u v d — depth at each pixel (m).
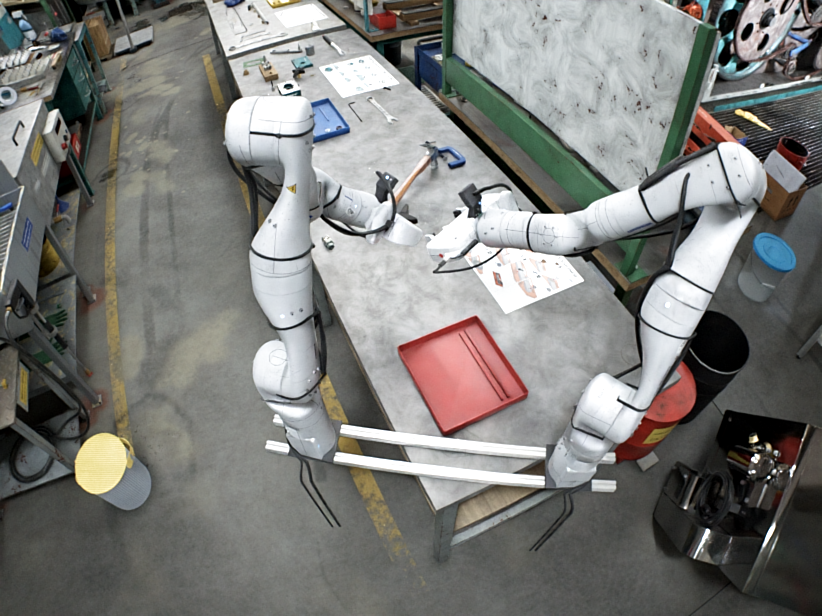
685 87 0.937
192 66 4.334
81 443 1.971
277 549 1.740
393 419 1.151
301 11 2.817
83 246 2.785
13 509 1.744
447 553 1.617
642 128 1.154
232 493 1.874
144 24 5.528
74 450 1.836
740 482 1.272
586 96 1.299
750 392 2.092
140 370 2.226
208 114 3.668
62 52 2.914
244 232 2.788
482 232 0.957
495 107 1.714
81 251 2.758
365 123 1.905
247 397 2.147
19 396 1.473
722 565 1.225
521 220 0.893
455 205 1.594
